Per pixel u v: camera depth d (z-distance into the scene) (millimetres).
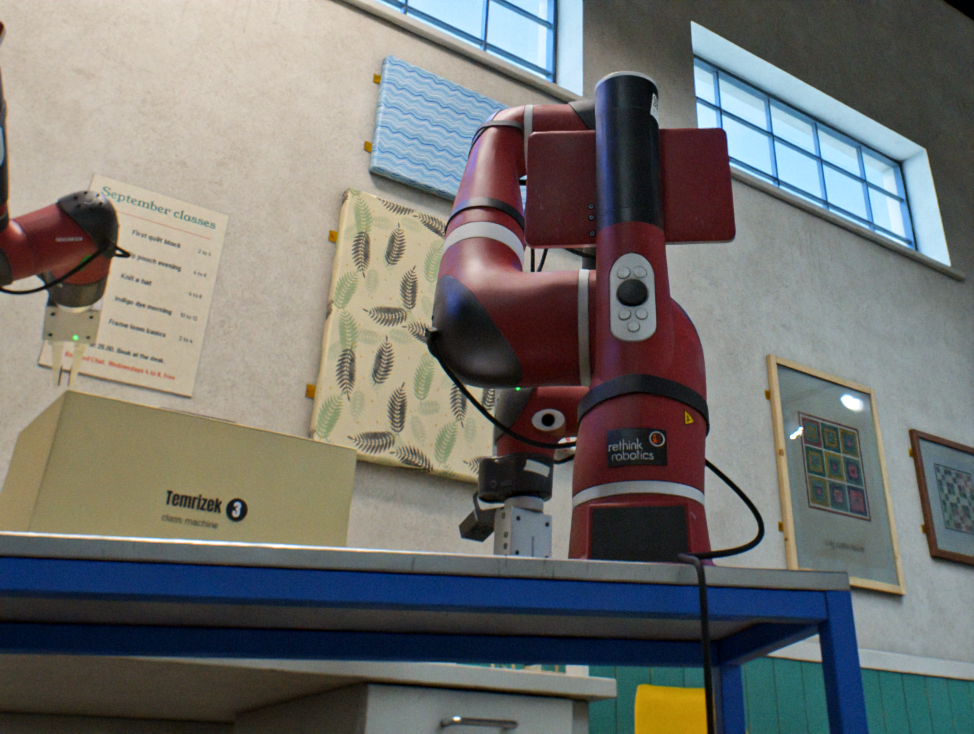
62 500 1499
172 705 1693
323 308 2517
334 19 2929
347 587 852
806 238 3930
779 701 2874
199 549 834
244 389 2308
